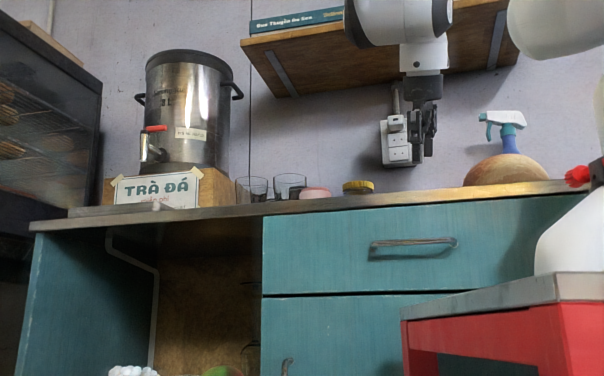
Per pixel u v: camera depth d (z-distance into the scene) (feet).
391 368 2.451
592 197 1.576
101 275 3.803
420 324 1.830
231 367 3.033
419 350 2.012
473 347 1.299
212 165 3.967
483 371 2.343
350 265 2.638
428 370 1.992
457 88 4.315
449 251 2.522
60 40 5.705
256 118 4.778
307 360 2.568
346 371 2.503
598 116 1.734
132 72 5.323
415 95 3.142
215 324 4.253
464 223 2.537
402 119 4.081
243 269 4.311
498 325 1.141
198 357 4.220
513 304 1.049
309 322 2.614
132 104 5.217
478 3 3.458
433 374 1.989
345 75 4.349
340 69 4.250
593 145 3.911
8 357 4.835
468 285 2.458
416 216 2.610
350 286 2.610
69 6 5.797
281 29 3.877
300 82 4.461
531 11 1.902
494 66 4.217
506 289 1.081
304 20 3.832
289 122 4.671
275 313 2.675
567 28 1.854
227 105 4.271
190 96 4.011
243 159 4.703
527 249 2.429
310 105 4.657
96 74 5.445
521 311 1.029
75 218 3.203
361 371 2.484
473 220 2.529
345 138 4.478
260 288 4.226
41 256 3.256
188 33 5.254
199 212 2.976
